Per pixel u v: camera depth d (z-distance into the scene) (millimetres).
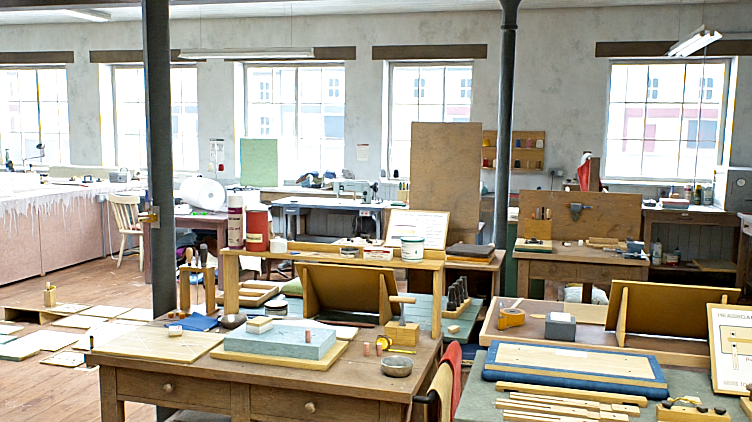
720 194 6899
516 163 7662
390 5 7414
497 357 2390
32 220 6885
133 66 9224
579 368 2293
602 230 4675
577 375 2243
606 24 7302
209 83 8658
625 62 7550
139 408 3866
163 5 2839
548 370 2269
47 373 4377
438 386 2168
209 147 8780
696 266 6910
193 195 7004
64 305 5959
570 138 7559
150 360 2318
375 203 7557
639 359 2390
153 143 2901
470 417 2039
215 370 2244
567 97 7509
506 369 2305
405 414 2910
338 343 2459
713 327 2345
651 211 6819
